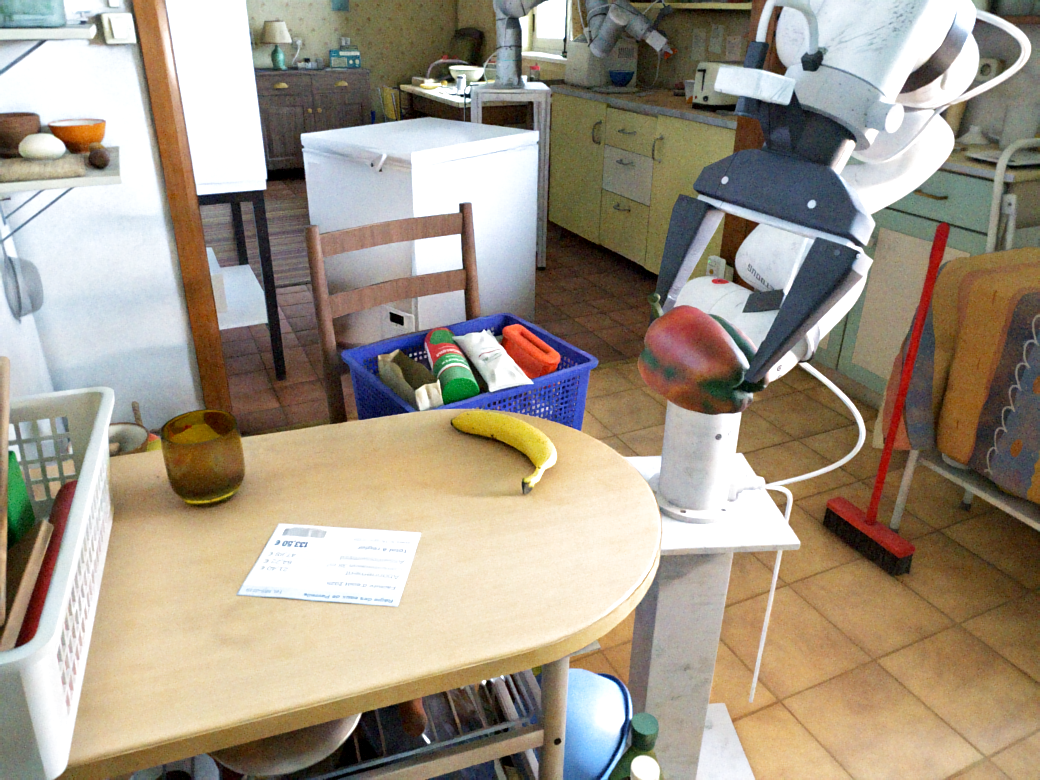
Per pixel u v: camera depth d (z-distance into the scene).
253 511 0.822
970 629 1.733
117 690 0.607
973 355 1.697
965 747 1.457
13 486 0.739
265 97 5.686
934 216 2.309
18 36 1.453
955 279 1.706
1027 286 1.612
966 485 1.837
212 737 0.579
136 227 2.046
